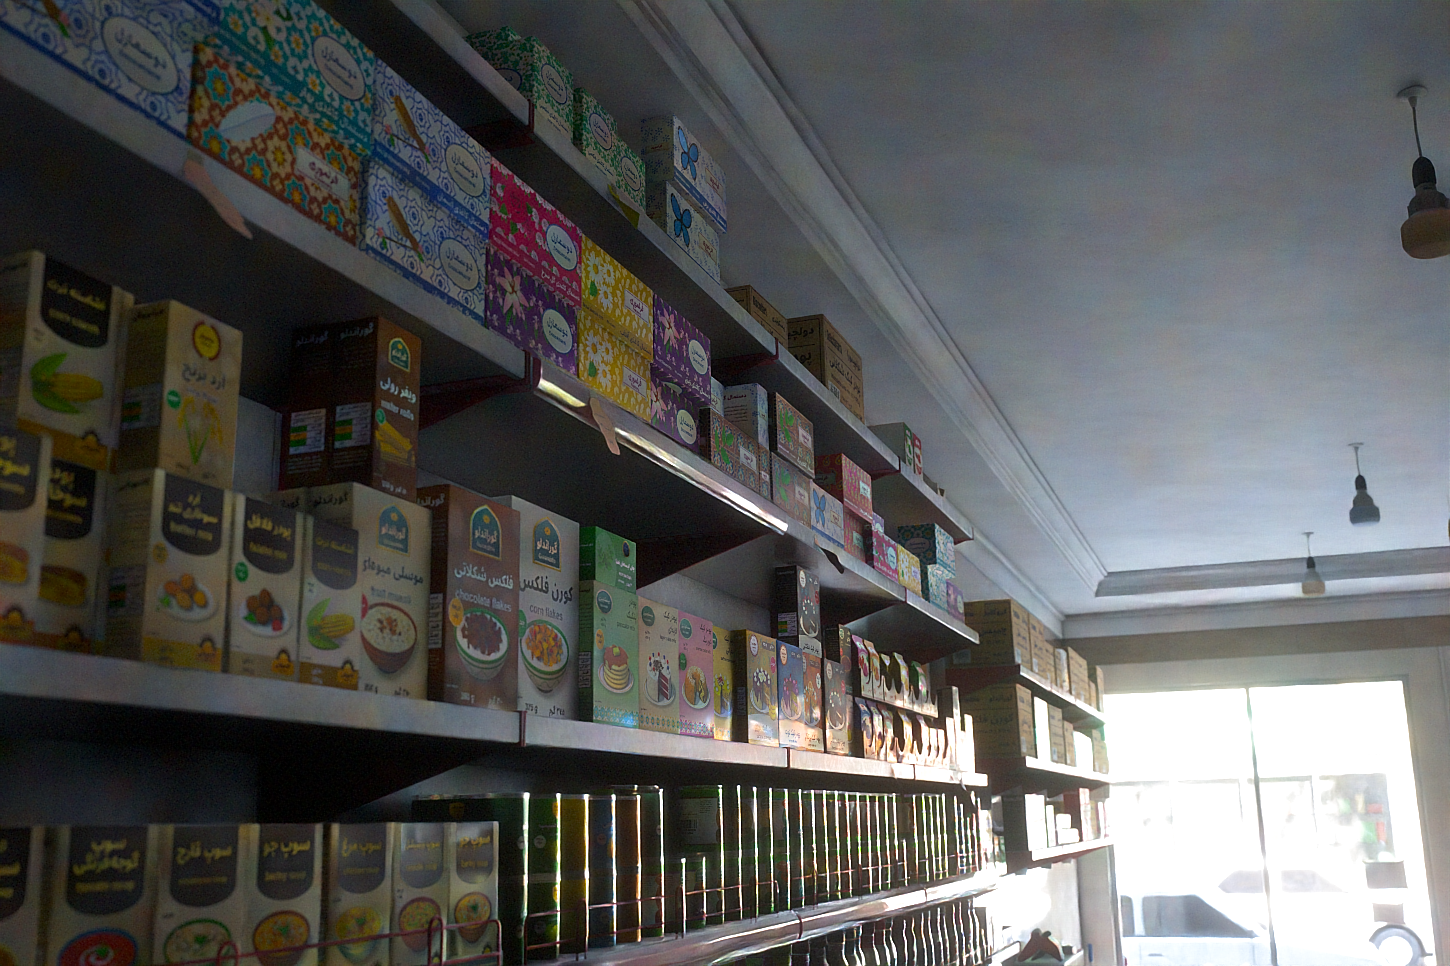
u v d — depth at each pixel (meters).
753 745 2.384
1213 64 2.904
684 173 2.358
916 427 5.044
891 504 4.031
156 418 1.158
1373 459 6.211
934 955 3.642
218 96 1.276
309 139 1.400
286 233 1.312
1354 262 3.969
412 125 1.566
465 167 1.671
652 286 2.362
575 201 2.034
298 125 1.385
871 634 4.183
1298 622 9.293
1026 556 7.585
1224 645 9.435
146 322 1.185
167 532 1.150
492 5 2.400
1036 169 3.364
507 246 1.754
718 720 2.335
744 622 3.490
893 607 3.659
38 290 1.108
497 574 1.654
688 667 2.194
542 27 2.470
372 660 1.433
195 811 1.634
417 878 1.448
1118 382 5.034
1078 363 4.814
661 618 2.105
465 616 1.577
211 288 1.424
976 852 4.154
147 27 1.197
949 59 2.868
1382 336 4.596
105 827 1.064
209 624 1.186
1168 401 5.278
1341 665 9.157
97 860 1.054
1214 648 9.454
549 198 2.023
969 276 4.022
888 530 4.393
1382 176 3.432
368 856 1.372
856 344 4.152
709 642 2.289
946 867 3.804
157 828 1.115
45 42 1.087
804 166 3.242
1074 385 5.060
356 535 1.396
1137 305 4.276
